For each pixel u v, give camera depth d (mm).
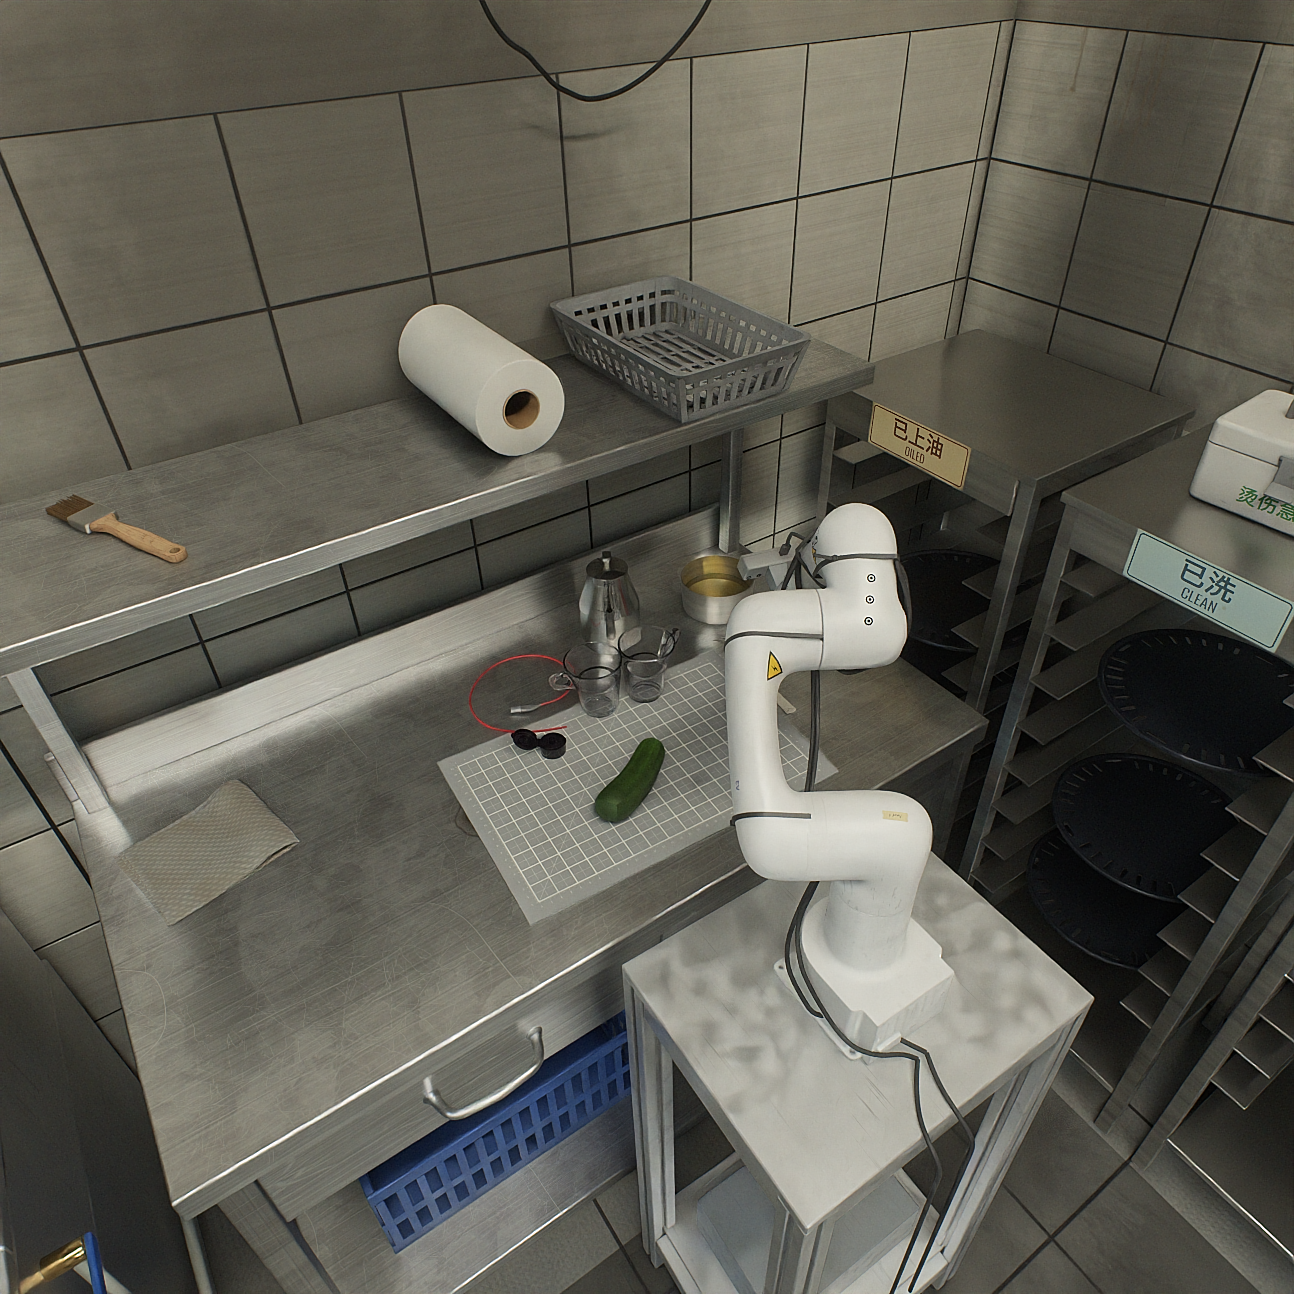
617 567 1400
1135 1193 1613
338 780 1247
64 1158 1036
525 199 1180
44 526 960
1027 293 1637
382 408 1167
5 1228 817
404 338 1128
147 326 1015
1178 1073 1774
